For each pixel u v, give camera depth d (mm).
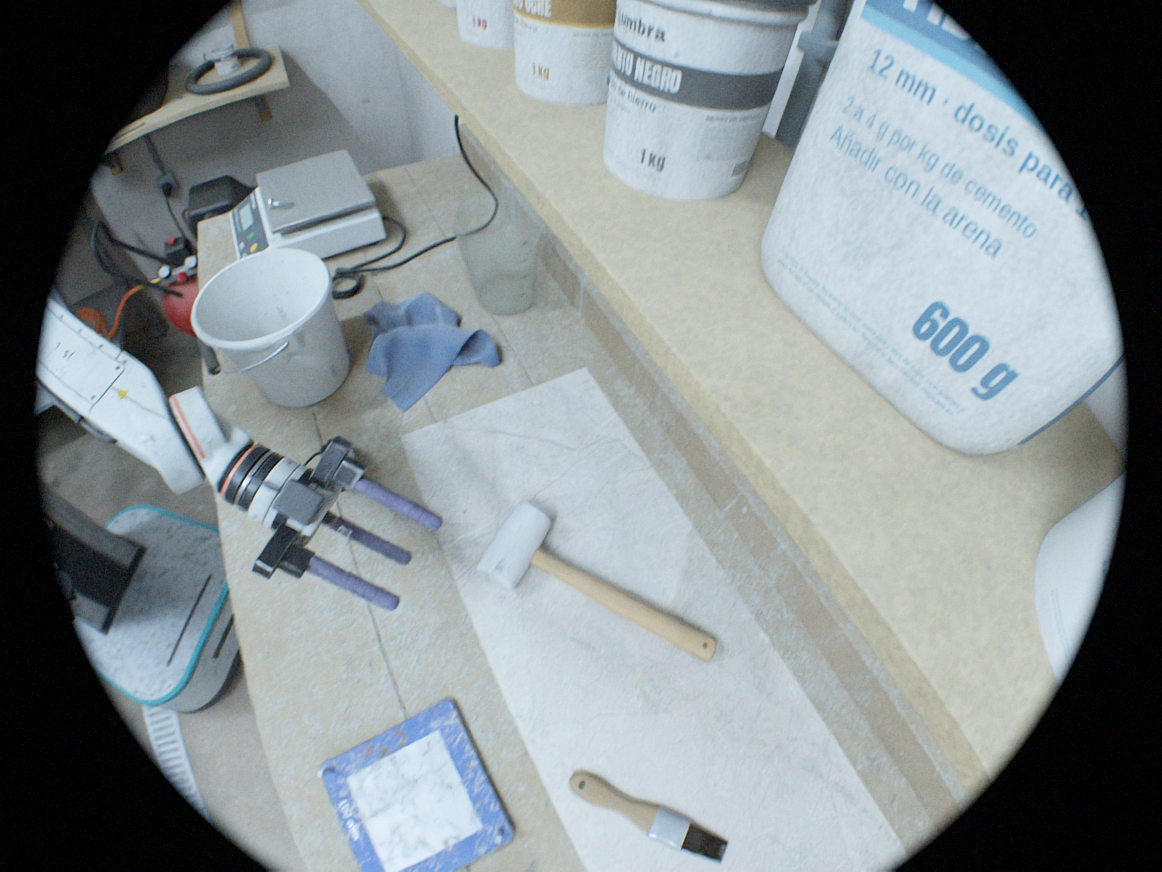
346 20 1469
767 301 277
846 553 193
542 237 942
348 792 473
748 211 330
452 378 814
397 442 737
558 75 387
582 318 914
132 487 1506
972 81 139
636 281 278
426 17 546
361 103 1725
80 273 1567
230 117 1516
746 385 240
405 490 694
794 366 250
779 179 361
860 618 192
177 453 380
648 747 533
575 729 540
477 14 459
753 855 471
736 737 544
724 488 681
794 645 610
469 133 1141
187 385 1762
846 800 505
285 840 1015
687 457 745
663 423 775
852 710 566
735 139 297
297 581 609
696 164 307
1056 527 197
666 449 766
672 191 325
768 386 241
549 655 584
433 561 640
